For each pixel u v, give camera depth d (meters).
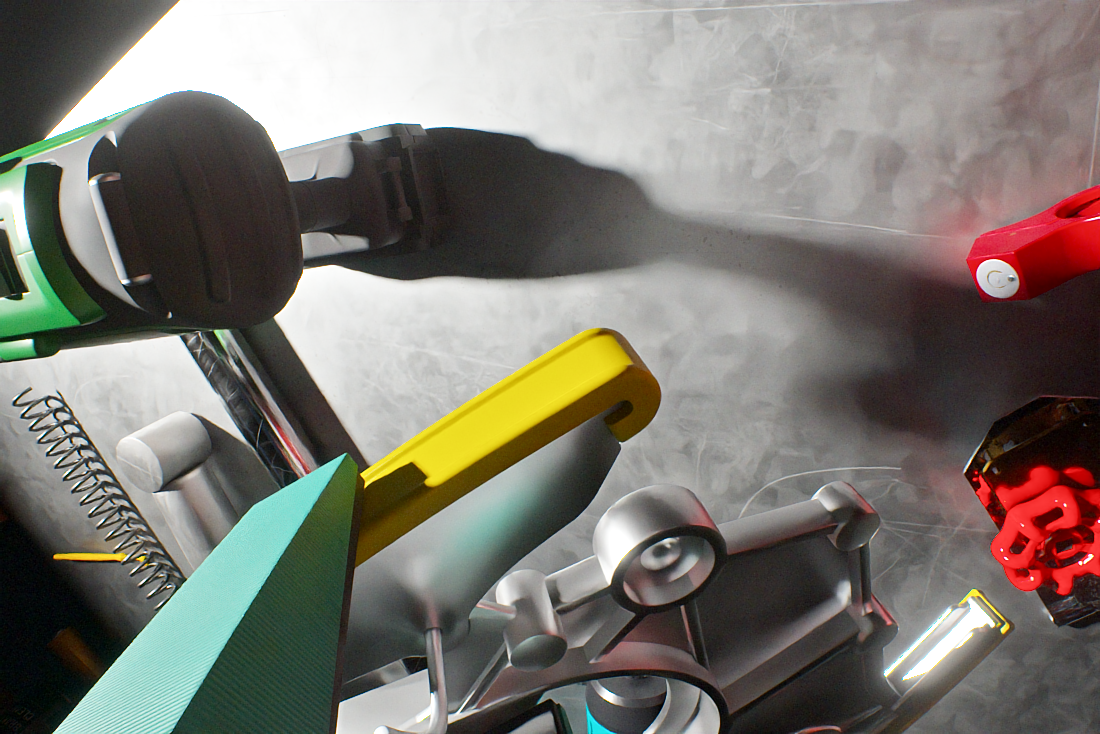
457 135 0.321
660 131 0.293
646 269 0.317
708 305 0.314
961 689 0.344
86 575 0.558
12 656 0.670
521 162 0.316
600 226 0.316
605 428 0.056
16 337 0.143
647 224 0.309
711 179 0.294
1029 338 0.275
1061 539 0.270
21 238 0.121
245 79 0.344
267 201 0.140
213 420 0.438
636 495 0.074
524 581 0.074
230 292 0.134
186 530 0.416
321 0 0.316
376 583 0.059
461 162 0.325
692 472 0.347
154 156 0.119
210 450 0.442
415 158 0.303
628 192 0.307
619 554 0.070
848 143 0.272
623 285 0.323
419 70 0.315
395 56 0.316
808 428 0.320
